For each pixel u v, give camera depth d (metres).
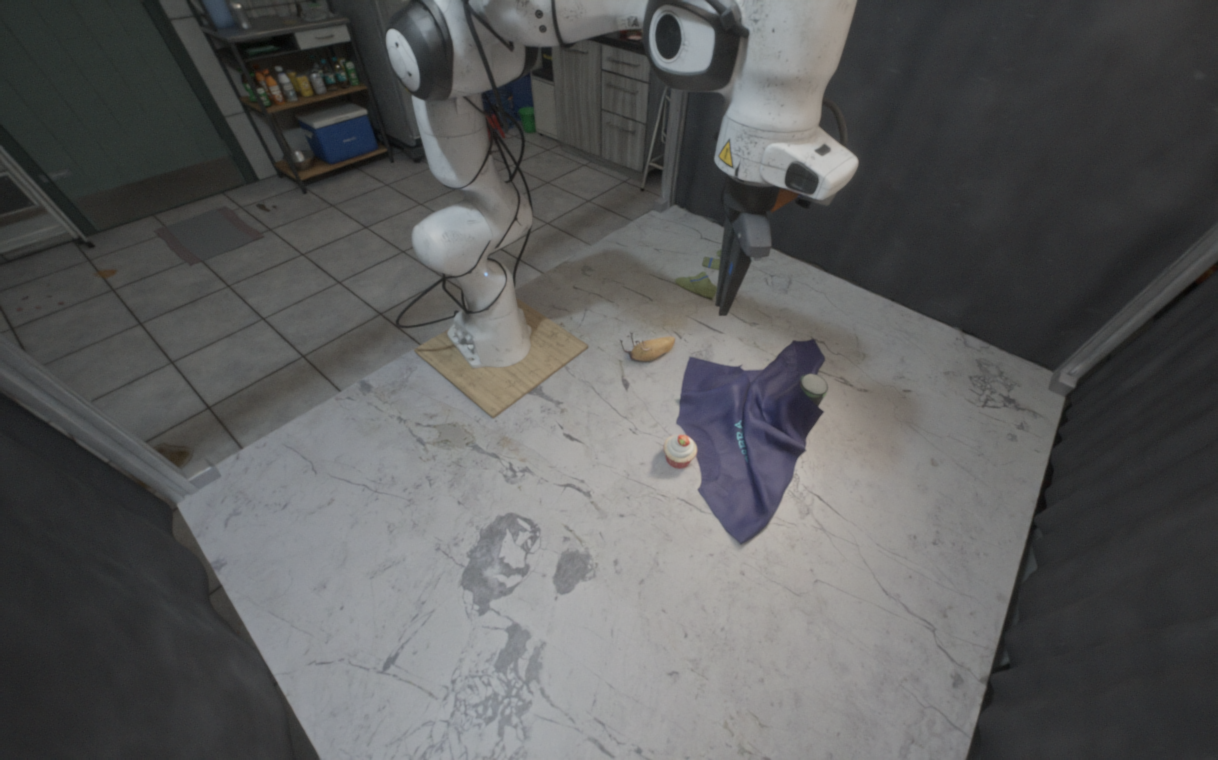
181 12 2.591
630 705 0.695
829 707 0.701
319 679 0.703
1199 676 0.448
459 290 2.518
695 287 1.368
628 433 1.023
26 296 2.368
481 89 0.662
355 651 0.729
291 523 0.862
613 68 2.998
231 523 0.858
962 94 1.026
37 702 0.362
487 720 0.677
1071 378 1.132
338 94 3.015
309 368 2.109
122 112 2.598
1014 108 0.983
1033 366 1.206
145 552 0.678
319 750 0.648
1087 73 0.887
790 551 0.859
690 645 0.751
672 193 1.658
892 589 0.820
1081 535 0.780
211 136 2.937
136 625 0.512
